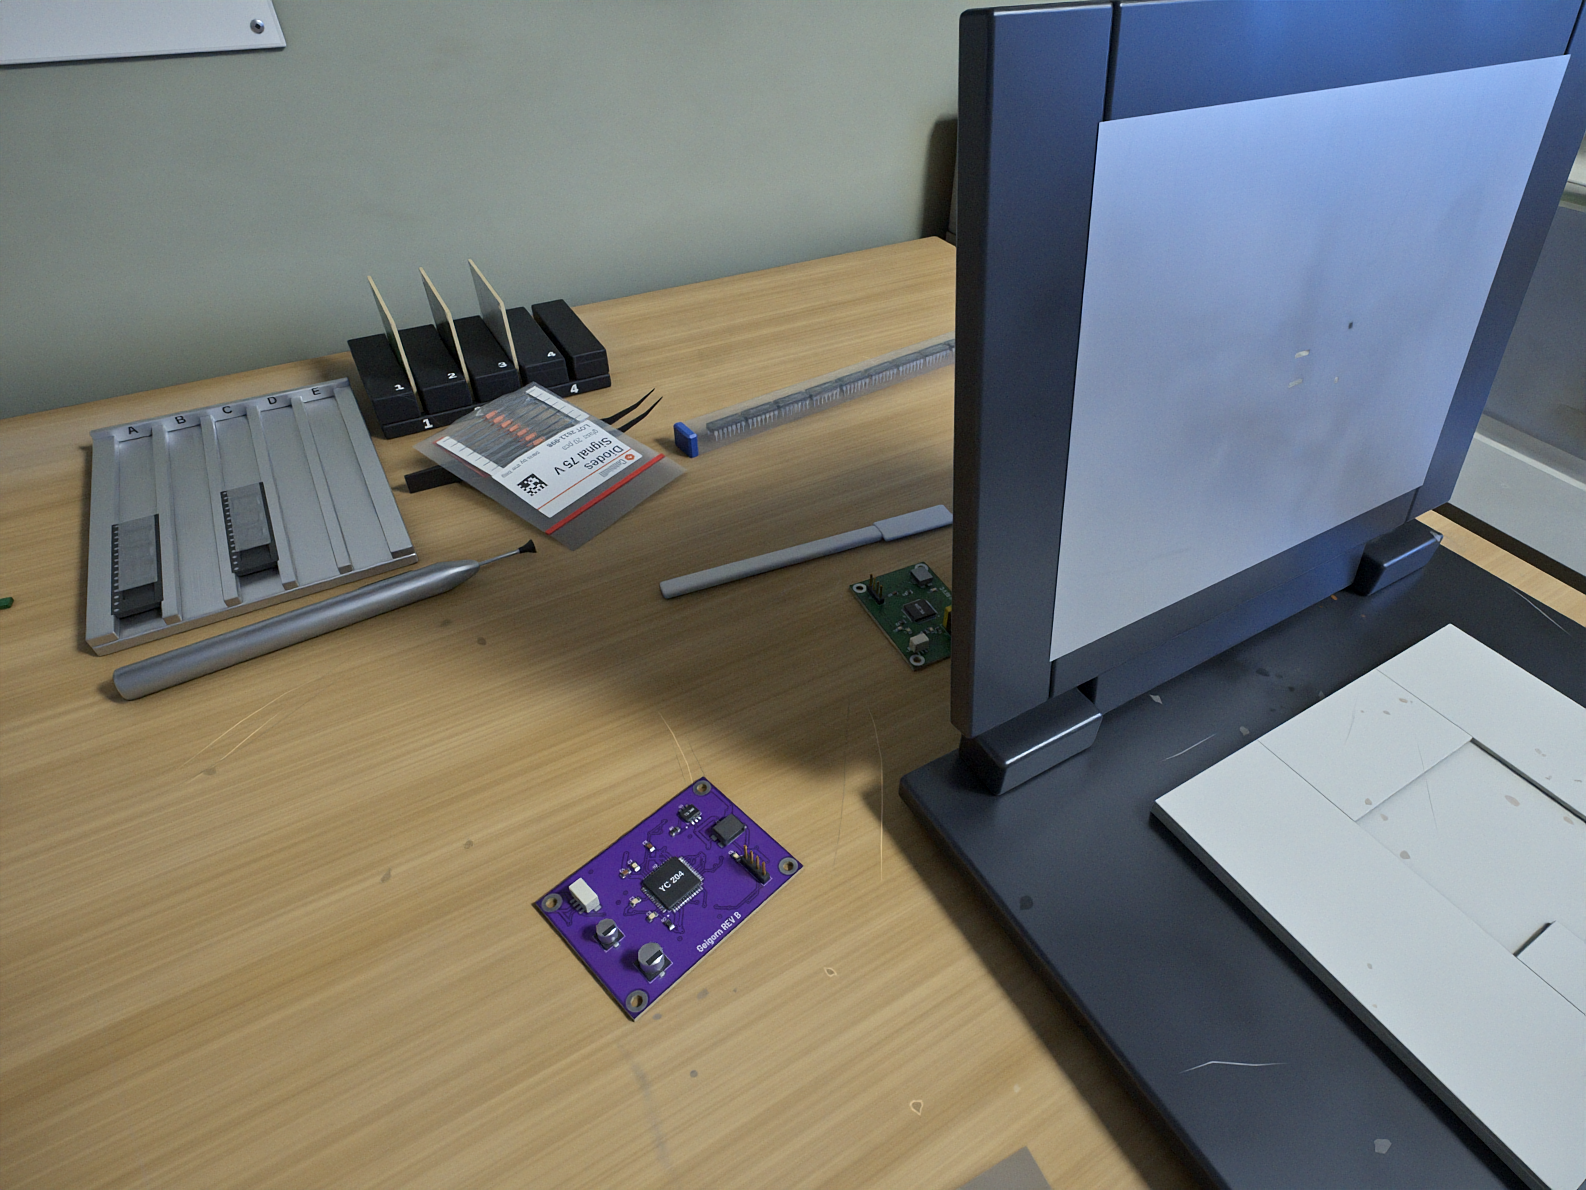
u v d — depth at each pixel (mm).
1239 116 188
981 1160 199
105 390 446
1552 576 376
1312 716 276
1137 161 179
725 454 413
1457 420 308
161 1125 198
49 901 237
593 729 288
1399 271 247
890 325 524
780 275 575
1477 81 226
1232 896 235
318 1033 214
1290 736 269
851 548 363
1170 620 268
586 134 494
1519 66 233
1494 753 268
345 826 258
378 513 356
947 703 301
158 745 277
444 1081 207
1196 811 248
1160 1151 201
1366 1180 186
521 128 475
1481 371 301
